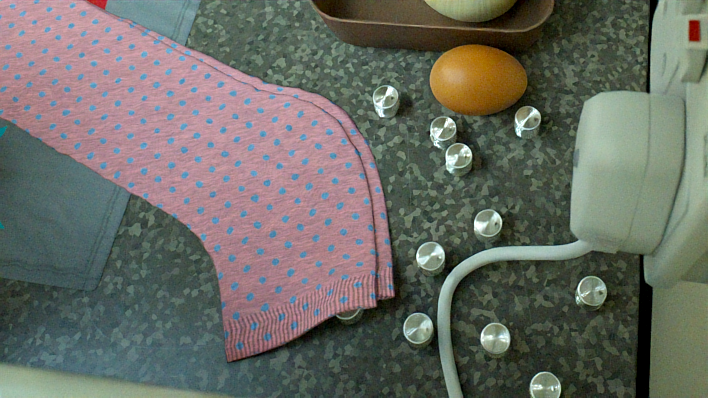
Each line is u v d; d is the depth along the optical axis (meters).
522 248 0.422
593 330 0.434
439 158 0.485
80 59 0.515
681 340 0.359
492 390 0.420
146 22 0.534
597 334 0.433
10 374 0.171
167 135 0.489
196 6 0.540
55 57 0.516
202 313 0.440
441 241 0.459
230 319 0.436
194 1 0.542
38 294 0.446
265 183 0.473
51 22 0.529
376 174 0.478
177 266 0.453
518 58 0.519
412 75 0.513
